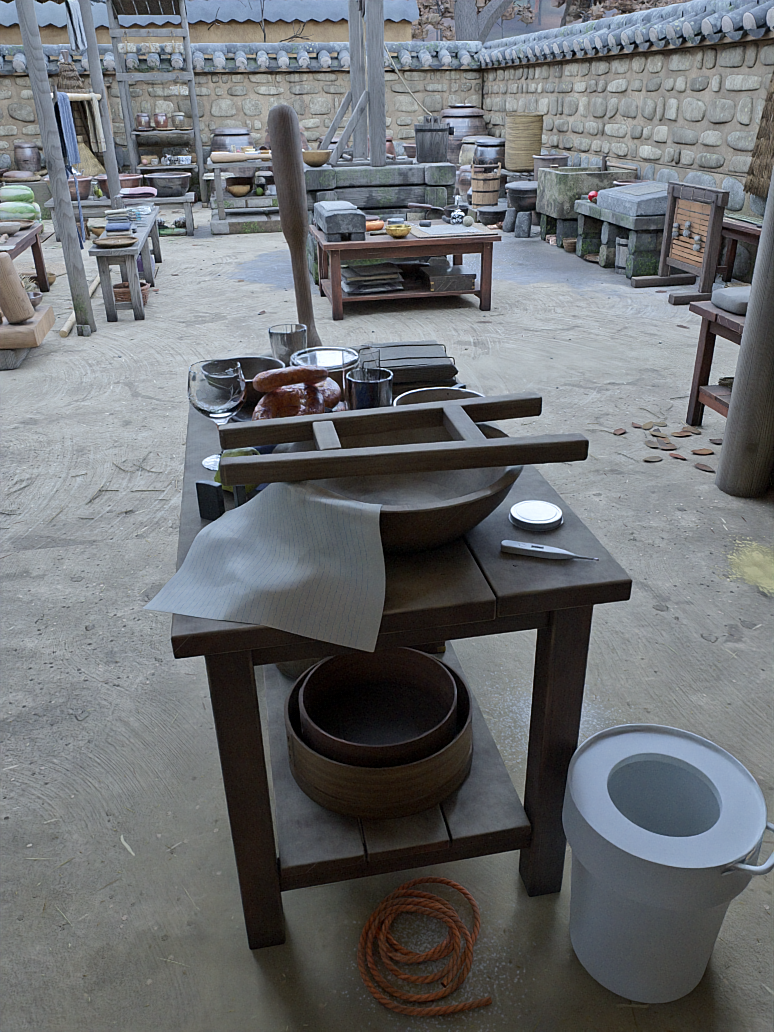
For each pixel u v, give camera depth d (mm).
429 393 1430
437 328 4406
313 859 1165
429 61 9670
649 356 3880
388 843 1188
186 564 1028
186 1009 1137
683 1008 1127
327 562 973
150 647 1888
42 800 1481
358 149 5790
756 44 4955
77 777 1529
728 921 1243
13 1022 1125
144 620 1986
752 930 1230
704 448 2863
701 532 2333
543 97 8262
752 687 1727
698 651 1841
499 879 1316
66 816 1447
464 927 1218
